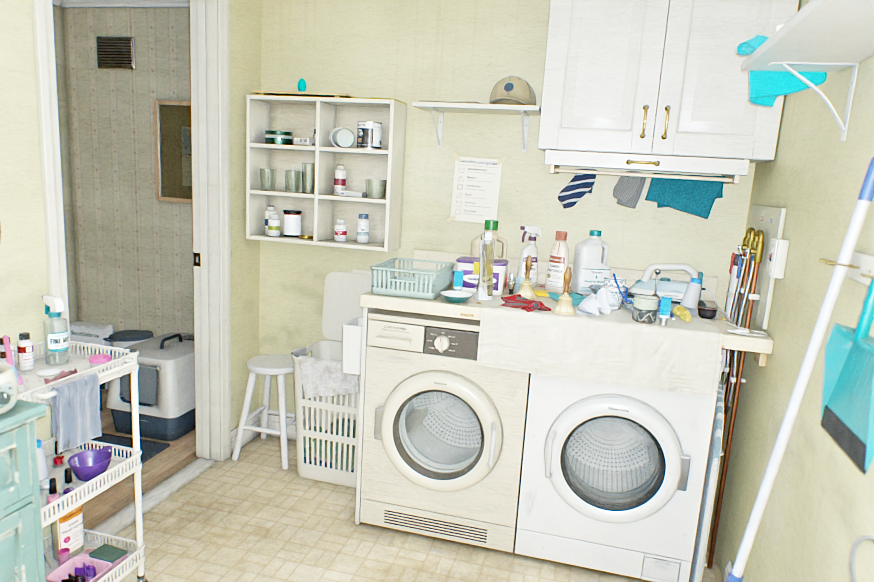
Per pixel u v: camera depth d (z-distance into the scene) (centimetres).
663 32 217.1
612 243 264.2
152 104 345.8
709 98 217.1
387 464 238.2
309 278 302.1
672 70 218.4
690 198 240.7
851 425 119.3
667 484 208.1
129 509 246.8
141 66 343.5
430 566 223.3
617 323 205.5
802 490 156.8
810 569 146.2
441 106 251.5
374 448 238.5
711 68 215.4
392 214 271.9
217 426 288.9
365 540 236.6
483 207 274.9
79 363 184.9
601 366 208.4
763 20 209.5
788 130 204.3
